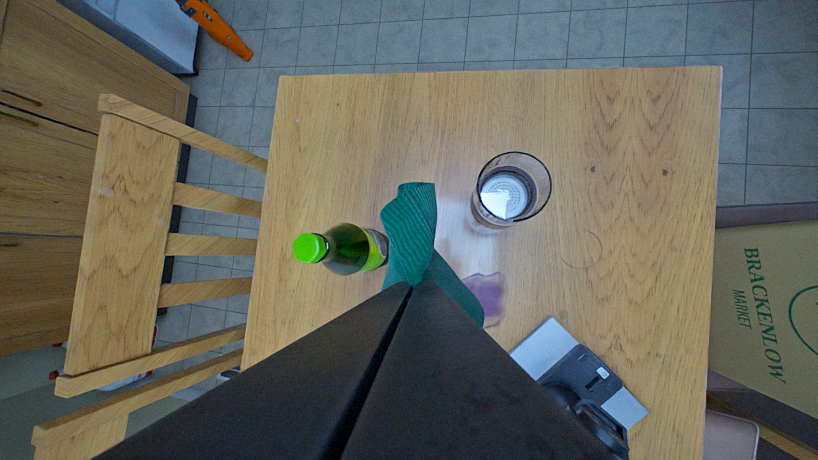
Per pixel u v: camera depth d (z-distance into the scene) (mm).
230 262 1362
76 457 364
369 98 466
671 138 377
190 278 1400
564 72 410
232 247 538
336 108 477
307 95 489
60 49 916
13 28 819
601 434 247
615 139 390
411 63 1252
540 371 381
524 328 396
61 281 972
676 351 360
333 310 453
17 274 872
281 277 475
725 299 529
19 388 1187
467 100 434
